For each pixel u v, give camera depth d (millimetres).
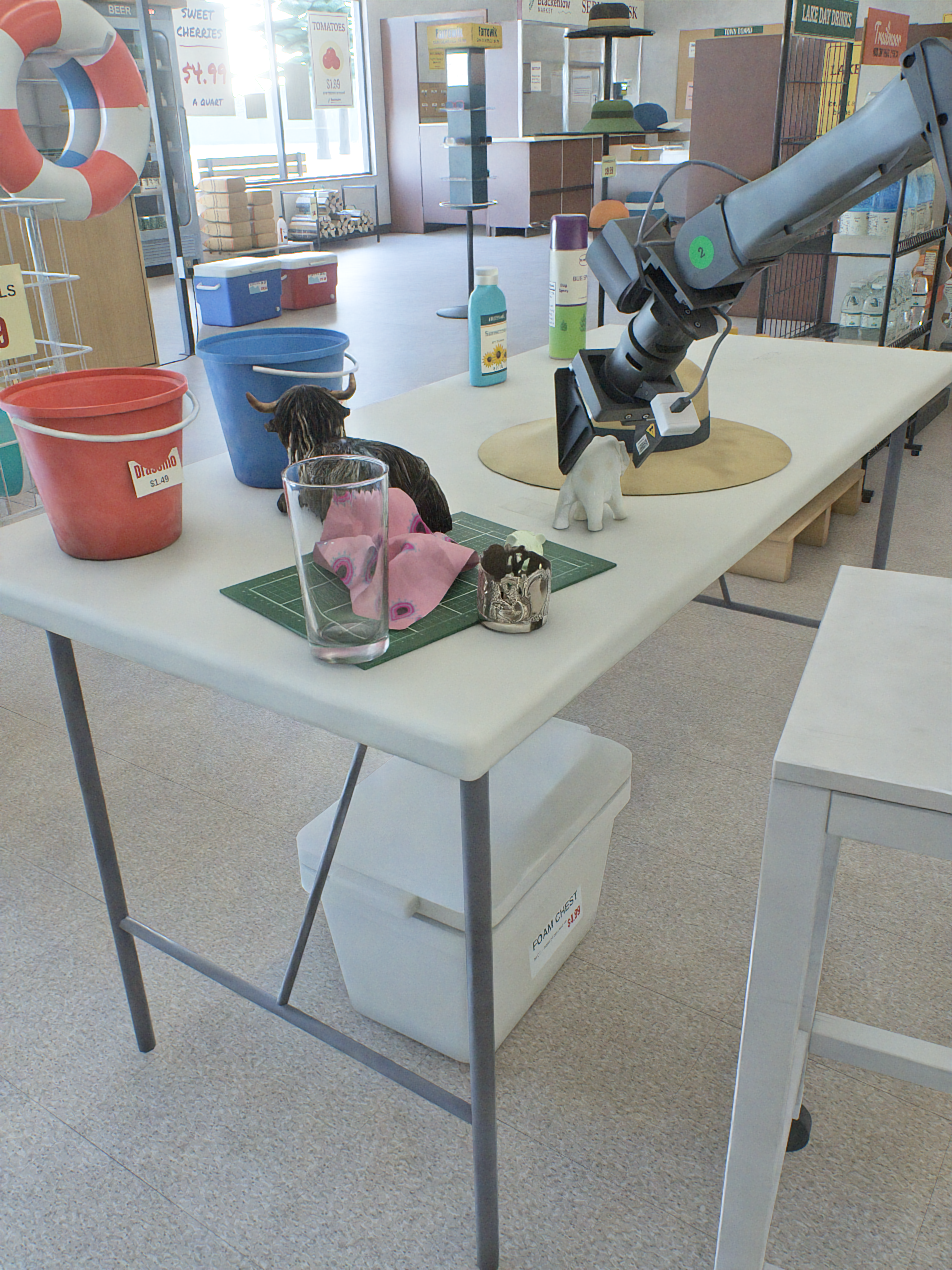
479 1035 1006
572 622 906
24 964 1610
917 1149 1283
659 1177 1259
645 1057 1420
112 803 1989
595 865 1553
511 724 777
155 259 8958
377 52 11266
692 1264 1163
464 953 1263
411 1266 1169
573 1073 1399
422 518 1061
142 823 1929
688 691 2315
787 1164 1270
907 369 1744
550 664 837
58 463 1006
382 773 1481
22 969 1601
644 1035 1454
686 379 1270
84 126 2934
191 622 927
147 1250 1194
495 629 891
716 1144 1297
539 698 806
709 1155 1284
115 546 1055
